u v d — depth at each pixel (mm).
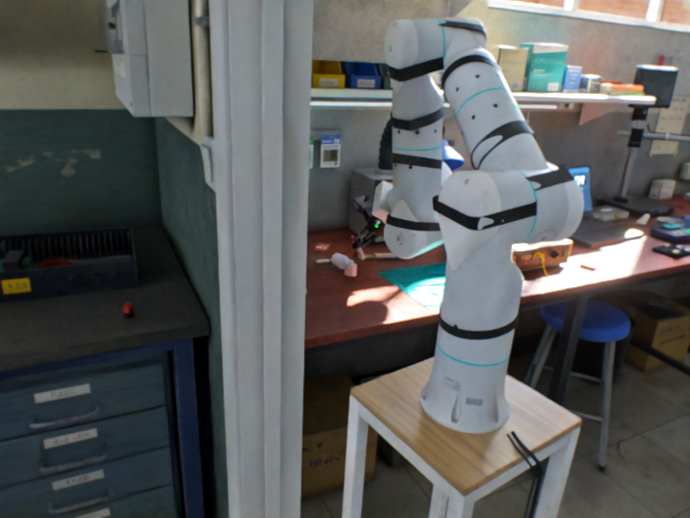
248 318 860
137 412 1133
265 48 713
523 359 2606
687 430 2140
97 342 972
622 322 1842
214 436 1198
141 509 1222
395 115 1055
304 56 752
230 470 989
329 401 1790
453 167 1483
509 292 801
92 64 1396
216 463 1219
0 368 911
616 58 2236
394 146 1083
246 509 1002
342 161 1827
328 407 1761
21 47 1314
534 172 797
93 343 969
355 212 1826
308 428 1656
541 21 1996
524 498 1762
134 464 1172
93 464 1133
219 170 782
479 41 983
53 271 1106
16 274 1079
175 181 1283
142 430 1151
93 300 1122
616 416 2208
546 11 2112
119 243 1380
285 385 940
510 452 827
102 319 1046
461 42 961
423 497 1747
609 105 2139
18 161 1397
